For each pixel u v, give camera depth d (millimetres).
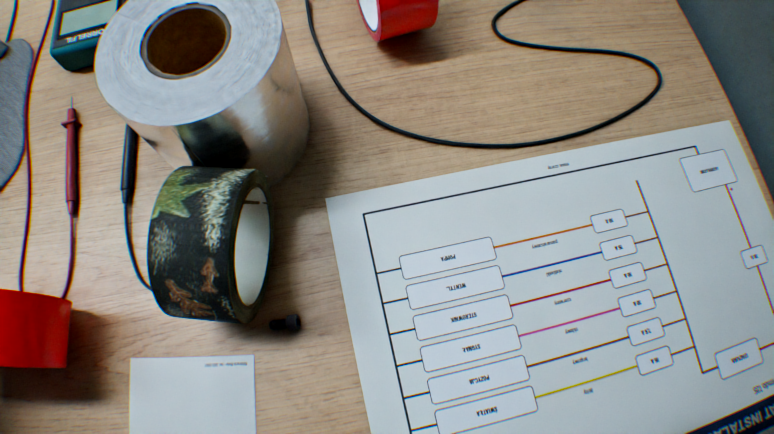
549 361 348
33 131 405
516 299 363
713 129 419
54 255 366
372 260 371
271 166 362
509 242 378
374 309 359
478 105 420
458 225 382
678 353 350
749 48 407
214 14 295
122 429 323
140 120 264
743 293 366
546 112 420
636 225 385
